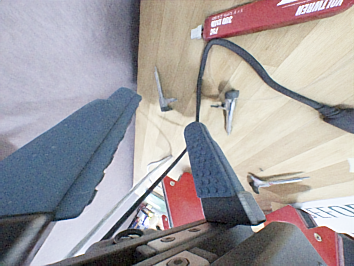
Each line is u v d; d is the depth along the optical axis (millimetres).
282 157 82
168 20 62
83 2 54
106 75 85
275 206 116
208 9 53
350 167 67
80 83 73
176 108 96
